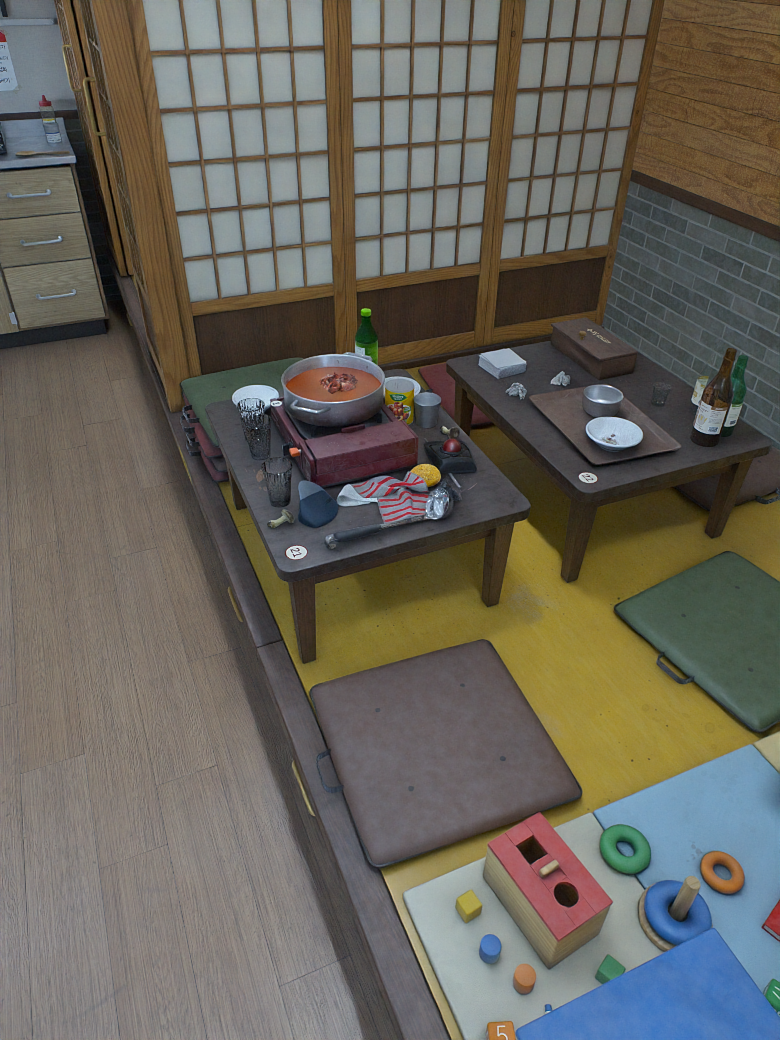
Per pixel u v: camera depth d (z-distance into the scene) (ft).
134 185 7.261
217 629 7.451
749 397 8.714
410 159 8.264
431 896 4.395
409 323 9.467
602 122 8.958
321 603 6.366
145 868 5.562
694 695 5.670
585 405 6.679
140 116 6.955
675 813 4.836
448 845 4.710
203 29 6.857
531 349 7.800
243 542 6.973
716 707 5.586
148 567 8.149
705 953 3.325
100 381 11.400
